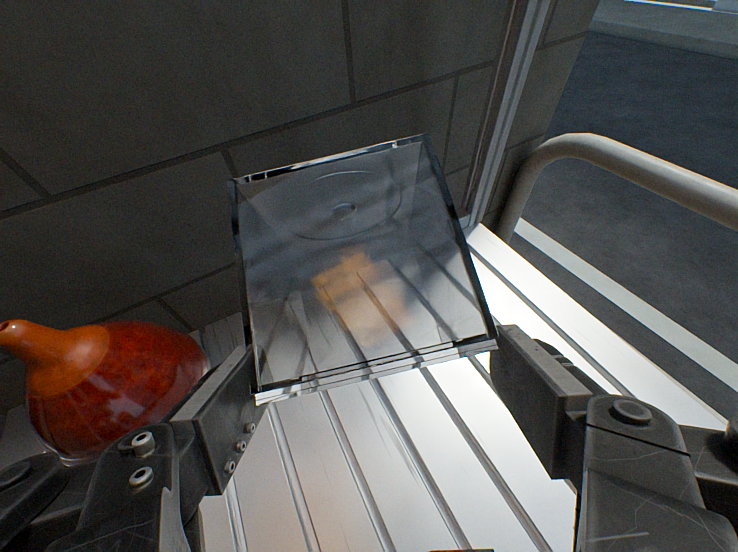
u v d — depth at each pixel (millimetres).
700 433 52
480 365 366
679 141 2212
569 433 60
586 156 588
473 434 318
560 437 62
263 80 358
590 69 3176
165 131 343
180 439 65
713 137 2213
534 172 709
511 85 348
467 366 364
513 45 320
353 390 355
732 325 1299
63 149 310
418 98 480
